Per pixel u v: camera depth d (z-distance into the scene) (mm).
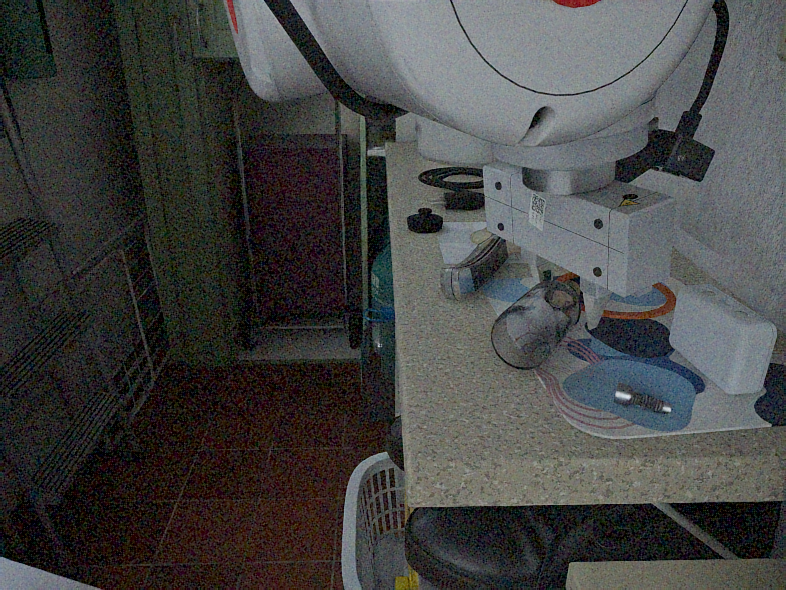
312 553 1412
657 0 156
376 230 2250
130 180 2139
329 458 1716
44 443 1577
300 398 1985
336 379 2090
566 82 156
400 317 473
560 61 154
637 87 164
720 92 535
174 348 2125
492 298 499
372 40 157
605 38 155
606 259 367
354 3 156
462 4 141
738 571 306
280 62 279
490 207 461
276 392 2017
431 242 630
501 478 323
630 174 411
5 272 1419
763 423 346
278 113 2231
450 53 145
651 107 353
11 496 1434
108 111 1969
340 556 1405
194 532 1469
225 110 2050
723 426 343
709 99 553
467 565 425
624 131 344
